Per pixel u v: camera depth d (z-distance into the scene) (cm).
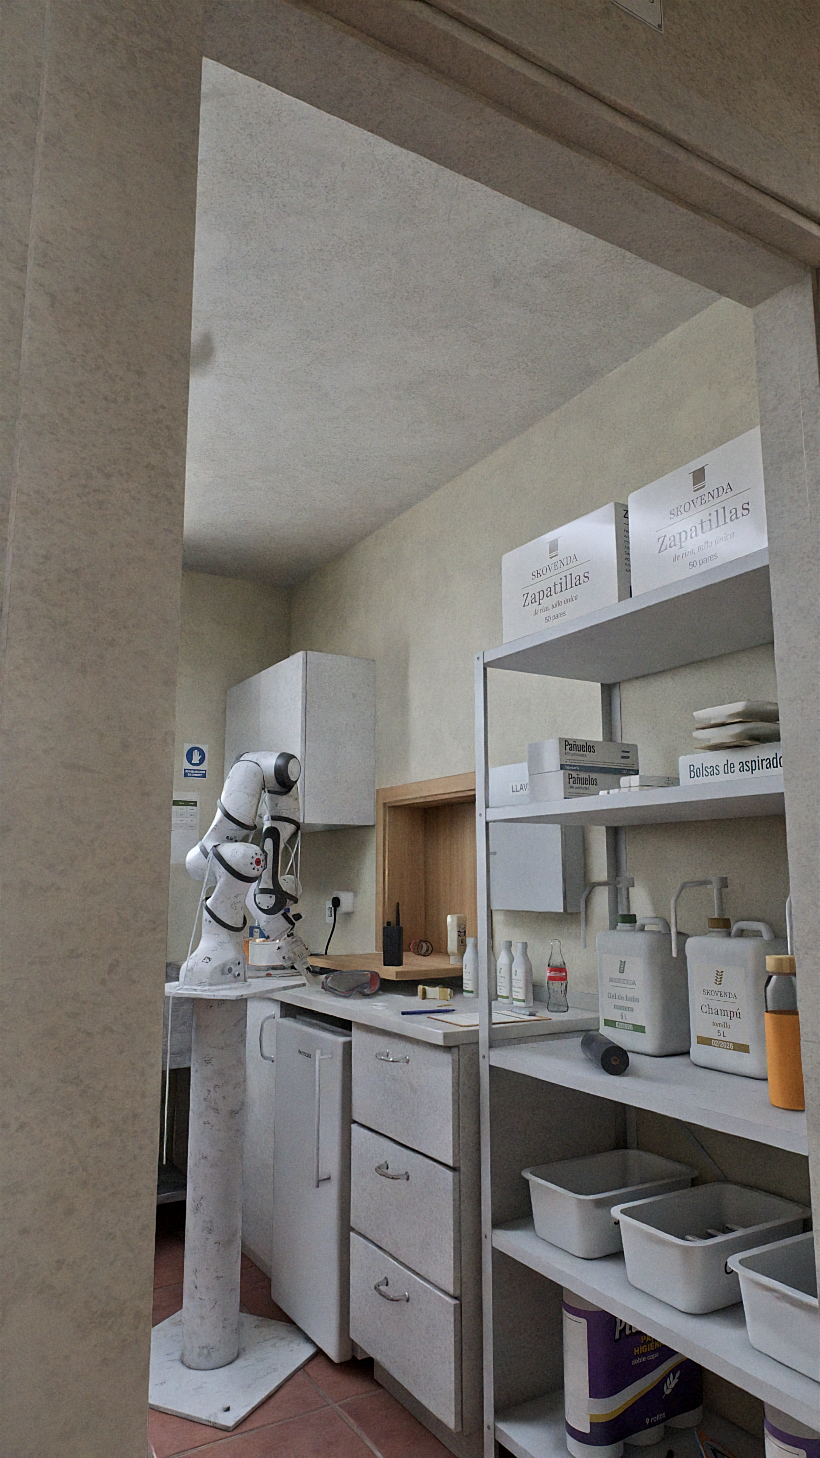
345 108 99.8
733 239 118.6
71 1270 52.9
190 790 388.0
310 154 171.4
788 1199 180.5
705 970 180.6
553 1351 202.7
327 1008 247.6
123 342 62.3
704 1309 155.2
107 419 60.9
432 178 177.3
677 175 109.4
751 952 171.9
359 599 363.9
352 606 368.8
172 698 61.3
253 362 240.2
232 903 252.2
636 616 174.5
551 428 266.0
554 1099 212.2
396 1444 202.9
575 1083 174.2
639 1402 178.9
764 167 113.7
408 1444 202.9
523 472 276.1
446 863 323.6
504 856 256.1
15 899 53.5
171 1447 202.1
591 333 227.8
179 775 386.5
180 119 67.4
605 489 243.7
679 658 207.7
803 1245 156.5
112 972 56.5
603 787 202.1
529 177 109.6
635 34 106.0
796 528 125.5
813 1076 116.7
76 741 56.9
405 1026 212.6
